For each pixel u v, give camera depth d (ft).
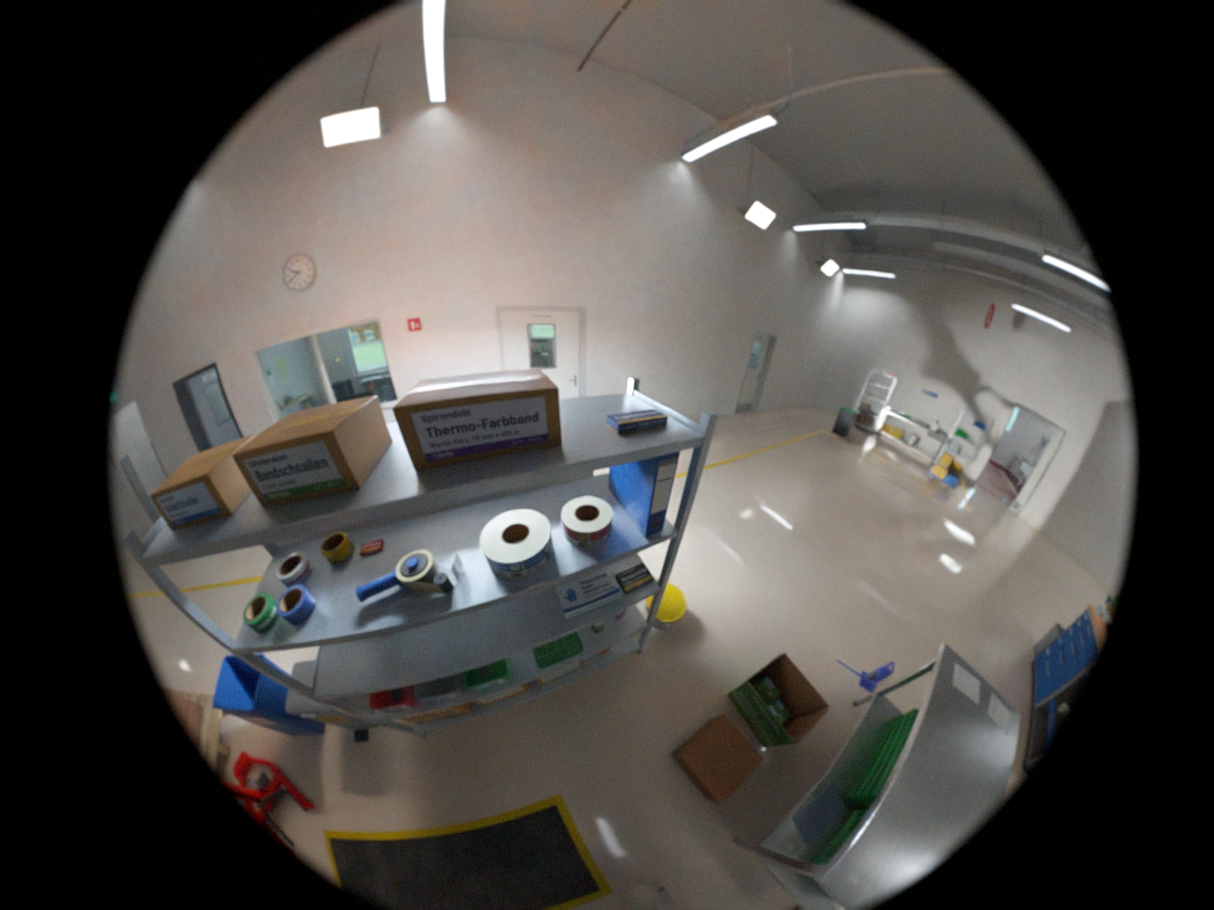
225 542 0.548
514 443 1.556
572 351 11.365
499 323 8.815
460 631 2.468
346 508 0.975
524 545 2.034
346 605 1.426
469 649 2.310
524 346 10.220
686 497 2.416
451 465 1.409
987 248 5.002
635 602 3.115
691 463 2.255
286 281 3.987
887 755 1.691
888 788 0.862
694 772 2.467
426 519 2.441
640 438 1.910
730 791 2.144
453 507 3.203
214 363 3.116
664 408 2.486
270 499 0.823
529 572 2.019
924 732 1.201
